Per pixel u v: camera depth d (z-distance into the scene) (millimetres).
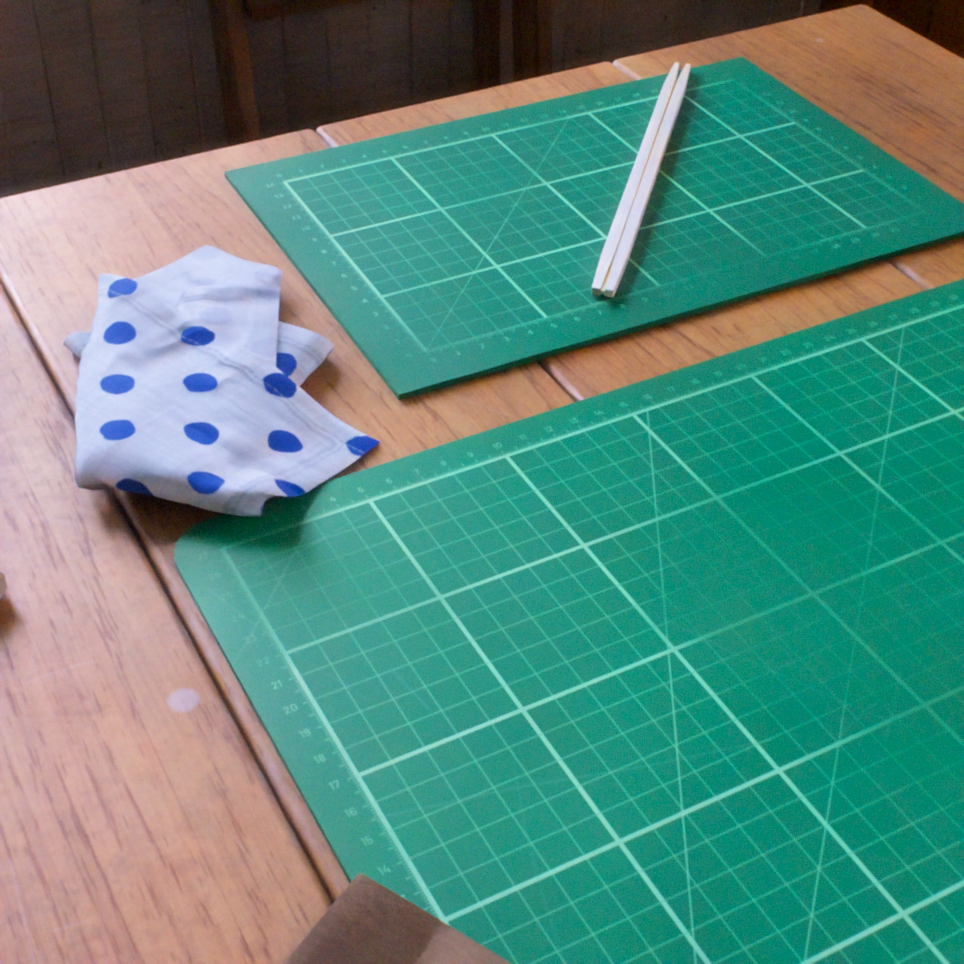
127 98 1779
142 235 619
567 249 608
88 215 631
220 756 409
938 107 716
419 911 367
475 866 379
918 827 390
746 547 472
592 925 366
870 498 490
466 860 380
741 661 434
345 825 388
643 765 404
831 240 615
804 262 602
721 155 671
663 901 372
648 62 751
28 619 449
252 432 504
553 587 457
